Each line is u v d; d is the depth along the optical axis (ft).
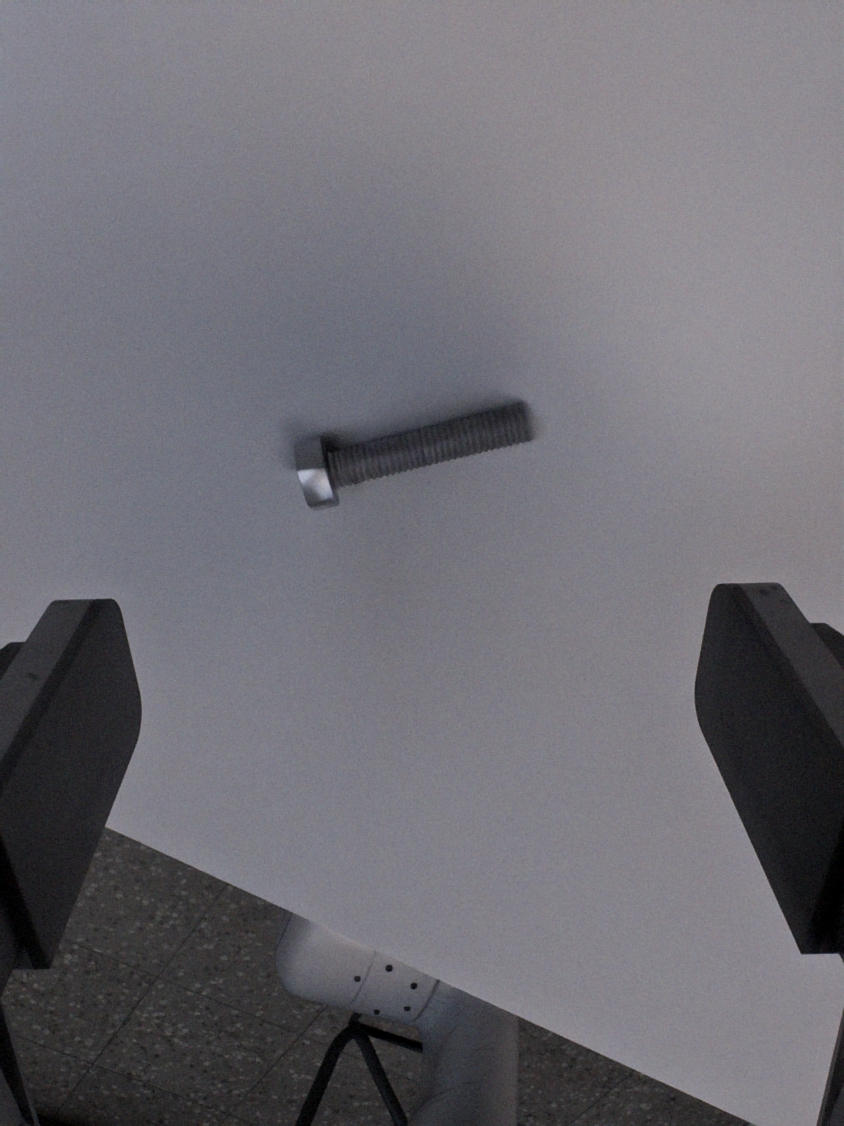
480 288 0.525
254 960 4.236
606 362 0.544
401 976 1.195
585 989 0.806
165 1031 4.483
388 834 0.723
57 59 0.473
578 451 0.571
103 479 0.583
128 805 0.711
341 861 0.737
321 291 0.526
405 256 0.517
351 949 1.180
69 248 0.517
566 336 0.537
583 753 0.683
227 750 0.685
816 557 0.604
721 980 0.799
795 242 0.511
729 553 0.603
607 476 0.578
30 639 0.317
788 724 0.283
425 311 0.531
